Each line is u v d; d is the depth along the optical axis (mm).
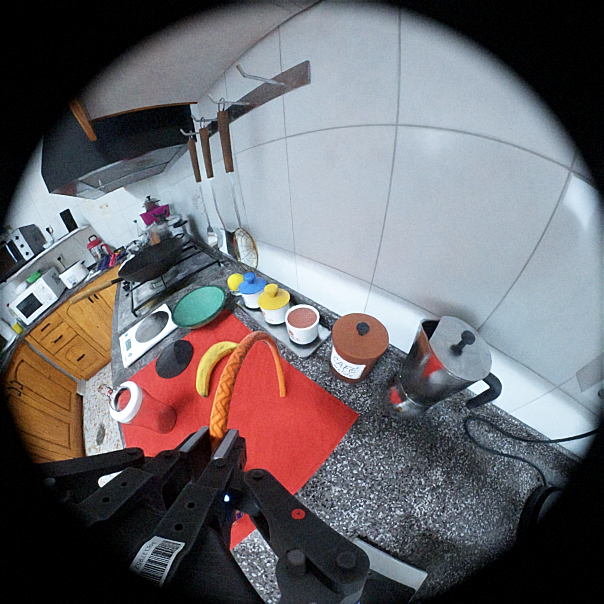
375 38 62
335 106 154
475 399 155
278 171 290
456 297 203
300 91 158
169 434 239
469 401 165
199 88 206
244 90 196
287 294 426
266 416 283
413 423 253
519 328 144
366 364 265
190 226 938
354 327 288
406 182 171
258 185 349
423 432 237
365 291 324
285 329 432
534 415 145
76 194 265
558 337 99
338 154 202
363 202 228
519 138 56
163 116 265
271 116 214
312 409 291
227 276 636
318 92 149
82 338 919
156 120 258
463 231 155
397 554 98
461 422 232
